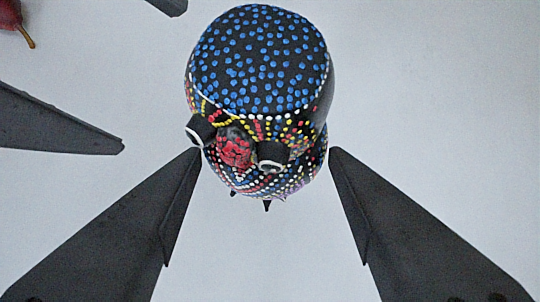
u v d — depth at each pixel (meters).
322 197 0.351
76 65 0.403
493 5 0.426
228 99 0.101
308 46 0.105
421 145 0.367
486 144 0.367
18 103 0.091
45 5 0.433
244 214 0.347
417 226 0.104
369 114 0.379
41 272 0.082
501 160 0.361
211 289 0.325
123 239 0.097
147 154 0.367
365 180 0.135
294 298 0.322
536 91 0.387
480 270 0.084
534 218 0.341
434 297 0.076
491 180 0.354
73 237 0.097
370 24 0.416
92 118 0.381
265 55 0.102
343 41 0.408
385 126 0.374
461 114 0.378
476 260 0.088
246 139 0.112
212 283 0.326
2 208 0.349
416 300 0.077
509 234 0.336
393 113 0.379
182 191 0.130
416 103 0.383
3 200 0.352
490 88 0.388
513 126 0.373
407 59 0.400
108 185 0.357
